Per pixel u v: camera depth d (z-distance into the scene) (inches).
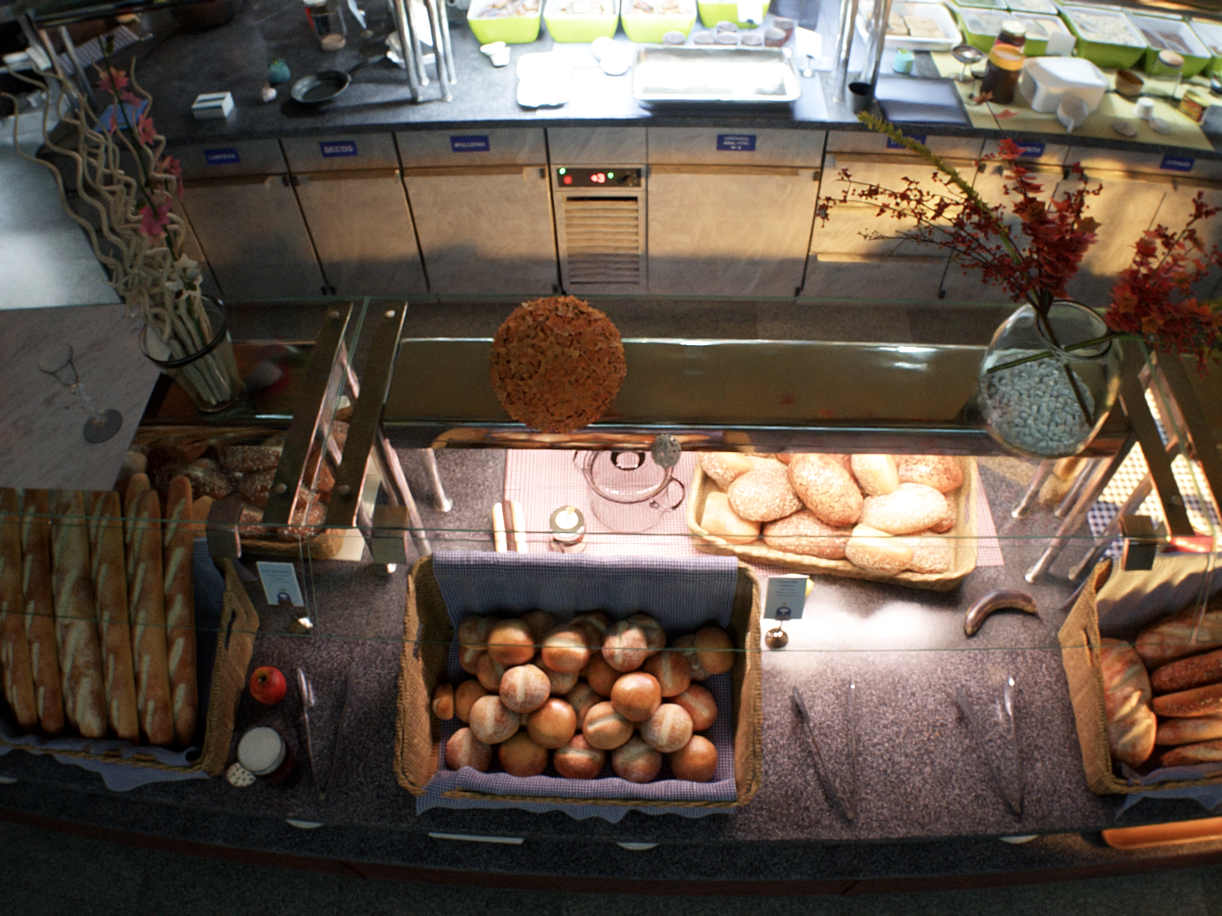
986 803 59.83
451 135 111.19
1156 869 83.16
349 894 88.14
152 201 38.52
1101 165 109.51
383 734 64.17
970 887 84.64
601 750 61.57
